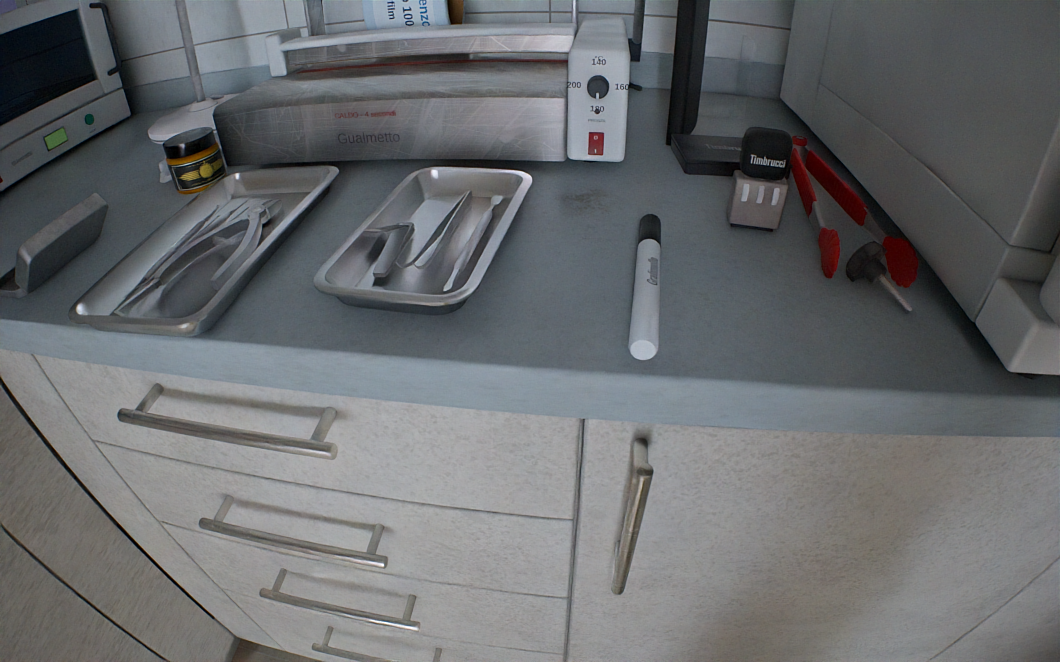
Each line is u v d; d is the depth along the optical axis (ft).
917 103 1.045
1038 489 1.078
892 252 1.075
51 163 2.033
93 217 1.162
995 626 1.653
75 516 1.688
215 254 1.175
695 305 0.996
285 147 1.546
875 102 1.253
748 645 1.785
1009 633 1.712
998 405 0.793
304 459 1.301
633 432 1.077
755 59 2.179
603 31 1.565
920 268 1.113
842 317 0.965
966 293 0.888
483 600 1.712
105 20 2.041
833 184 1.342
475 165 1.549
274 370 0.949
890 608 1.533
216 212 1.362
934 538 1.242
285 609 2.152
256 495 1.475
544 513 1.306
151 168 1.752
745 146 1.112
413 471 1.261
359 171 1.549
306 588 1.913
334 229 1.257
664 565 1.419
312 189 1.432
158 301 1.027
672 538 1.322
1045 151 0.650
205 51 2.383
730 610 1.585
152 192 1.551
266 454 1.317
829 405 0.839
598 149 1.435
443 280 1.057
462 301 0.961
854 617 1.586
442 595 1.731
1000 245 0.783
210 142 1.476
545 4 2.153
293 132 1.511
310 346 0.914
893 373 0.840
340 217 1.307
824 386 0.823
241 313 0.996
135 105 2.564
